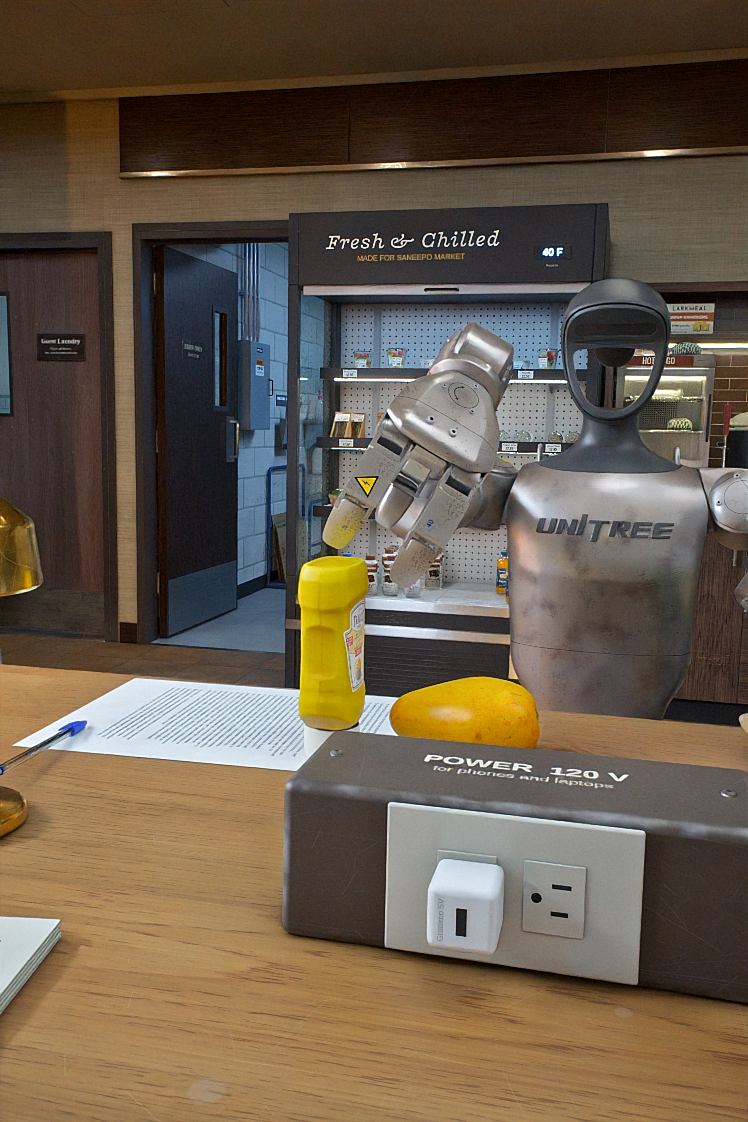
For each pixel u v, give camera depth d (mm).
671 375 4101
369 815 468
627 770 501
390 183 4693
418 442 710
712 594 3964
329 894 478
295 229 4051
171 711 856
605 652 1058
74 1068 388
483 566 4700
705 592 3969
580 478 1059
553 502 1058
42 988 441
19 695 900
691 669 4019
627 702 1065
